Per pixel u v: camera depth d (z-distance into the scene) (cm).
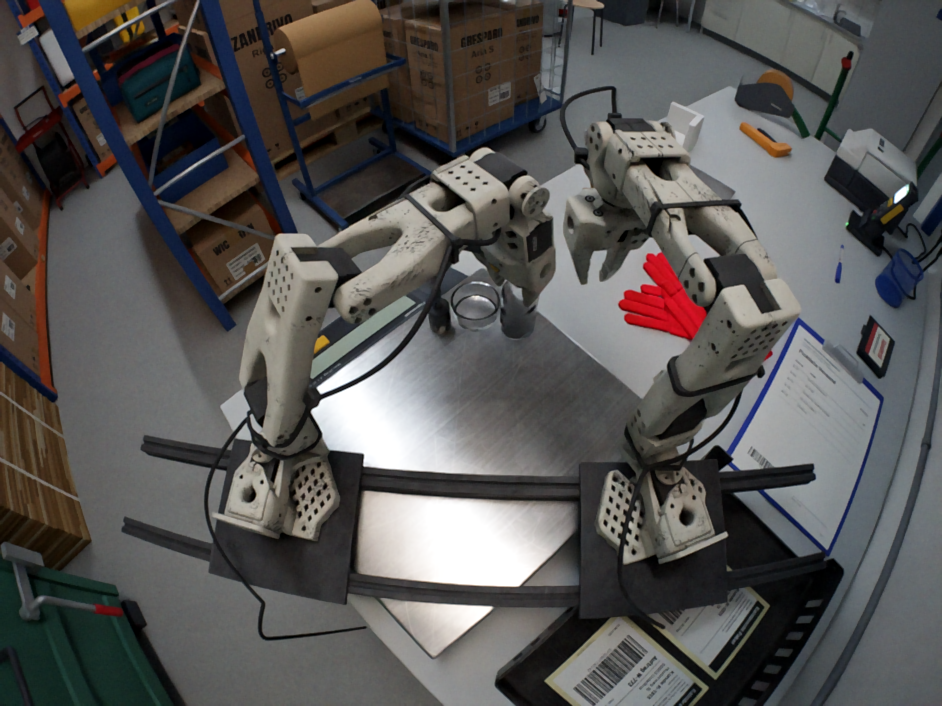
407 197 29.2
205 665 101.3
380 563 38.8
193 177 136.5
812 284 64.7
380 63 153.1
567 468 43.2
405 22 157.2
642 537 34.8
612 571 35.2
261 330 27.6
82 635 71.8
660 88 276.1
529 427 45.7
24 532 89.7
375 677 104.0
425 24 152.8
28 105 194.6
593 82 275.2
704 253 68.1
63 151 223.7
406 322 52.9
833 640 33.6
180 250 129.1
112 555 118.1
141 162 160.5
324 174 220.6
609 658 38.4
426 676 38.7
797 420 51.3
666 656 37.7
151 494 132.2
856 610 33.8
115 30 66.6
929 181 116.4
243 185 137.8
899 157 65.8
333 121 222.3
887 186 67.1
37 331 161.7
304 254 25.6
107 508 127.7
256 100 180.4
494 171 29.3
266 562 36.1
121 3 65.2
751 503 46.5
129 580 113.9
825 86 300.1
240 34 148.5
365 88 157.7
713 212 23.4
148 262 195.8
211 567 35.5
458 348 50.8
